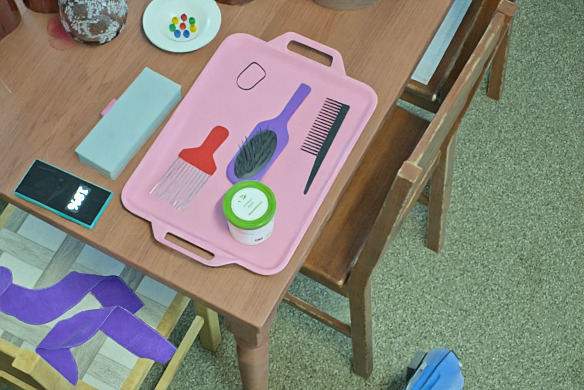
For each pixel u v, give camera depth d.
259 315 1.561
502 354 2.322
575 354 2.322
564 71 2.713
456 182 2.543
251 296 1.576
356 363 2.240
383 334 2.345
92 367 1.829
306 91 1.742
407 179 1.508
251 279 1.590
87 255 1.939
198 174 1.677
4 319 1.873
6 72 1.780
